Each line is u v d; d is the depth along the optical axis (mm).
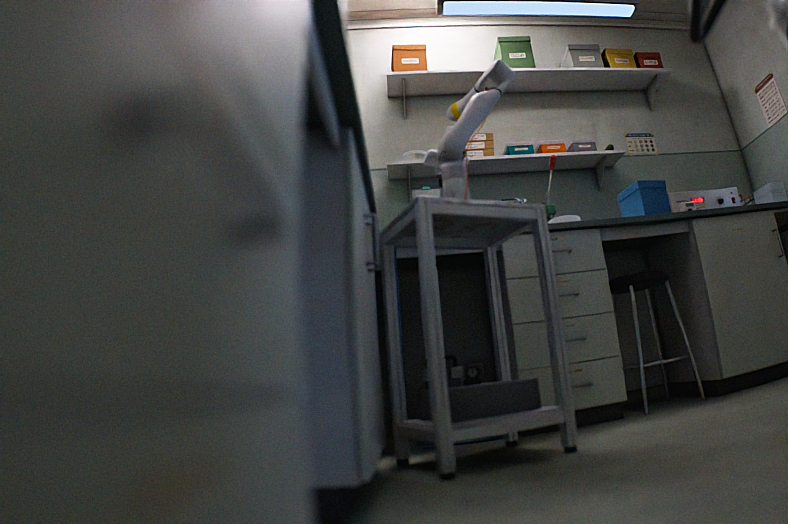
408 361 2518
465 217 1616
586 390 2013
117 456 130
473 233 1941
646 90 3325
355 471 902
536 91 3242
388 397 2465
